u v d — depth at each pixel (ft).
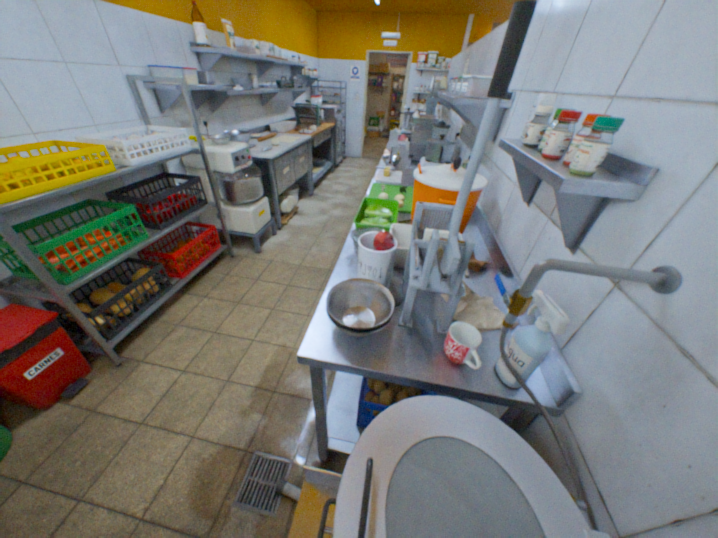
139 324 6.041
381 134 28.273
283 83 11.838
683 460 1.263
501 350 1.967
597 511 1.666
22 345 3.931
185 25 7.124
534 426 2.402
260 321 6.290
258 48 9.896
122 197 5.528
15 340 3.840
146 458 3.974
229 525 3.429
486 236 4.123
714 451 1.157
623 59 1.992
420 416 1.786
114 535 3.307
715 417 1.171
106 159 4.573
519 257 3.131
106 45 5.394
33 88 4.446
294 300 6.937
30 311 4.283
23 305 4.627
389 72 26.934
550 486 1.504
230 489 3.725
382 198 5.134
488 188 4.563
